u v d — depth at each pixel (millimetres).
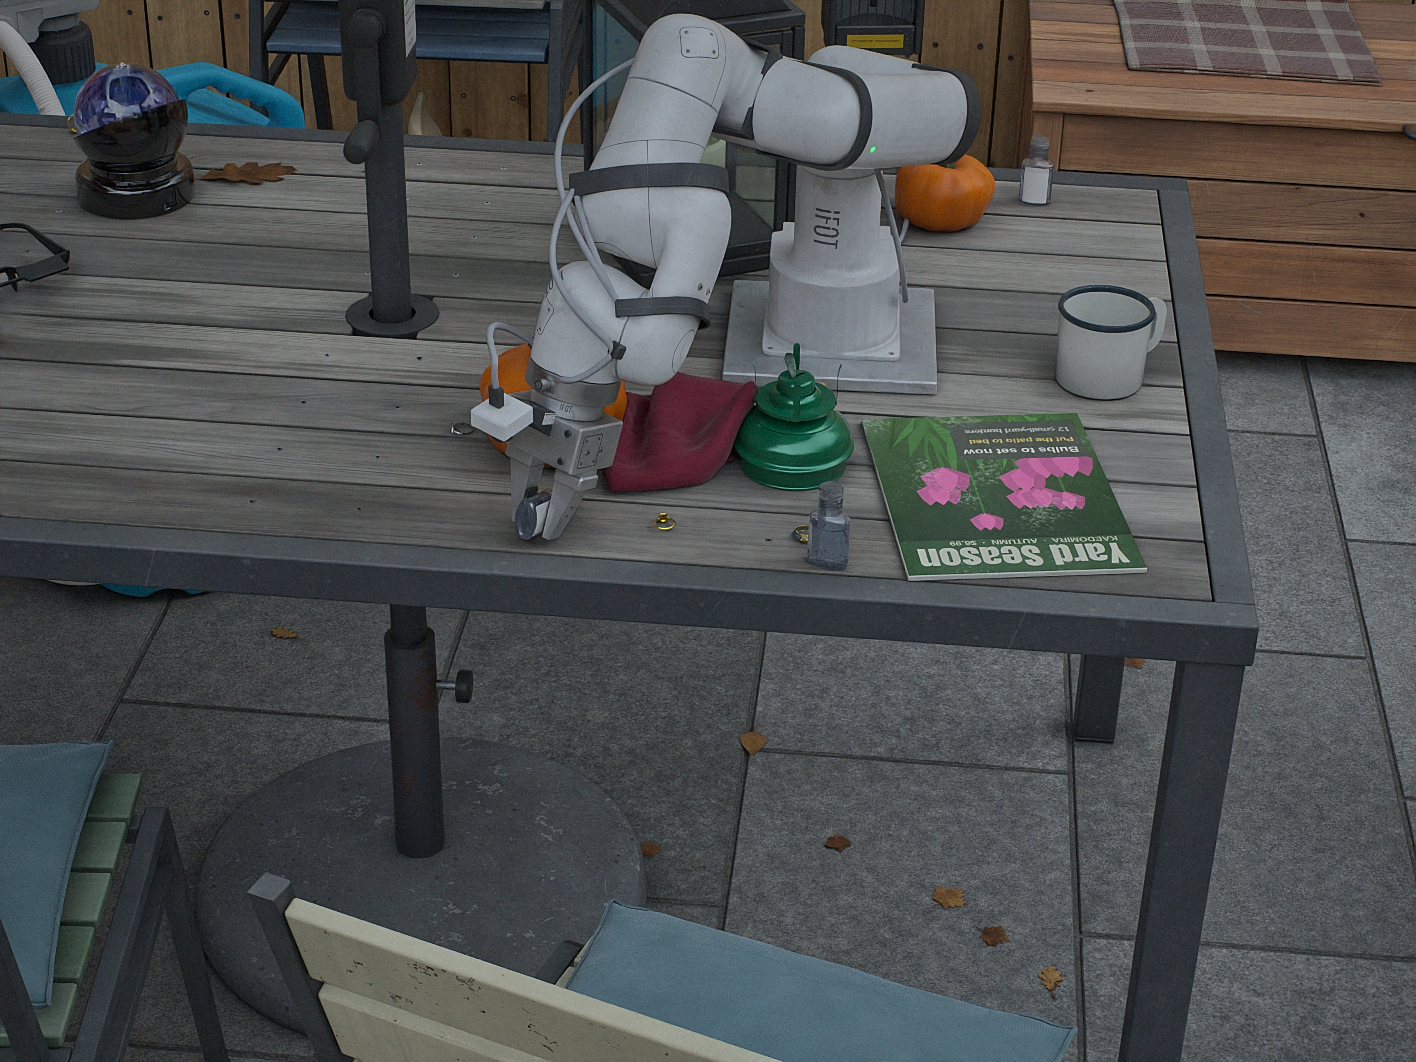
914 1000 1958
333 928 1495
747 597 2016
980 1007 1965
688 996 1932
